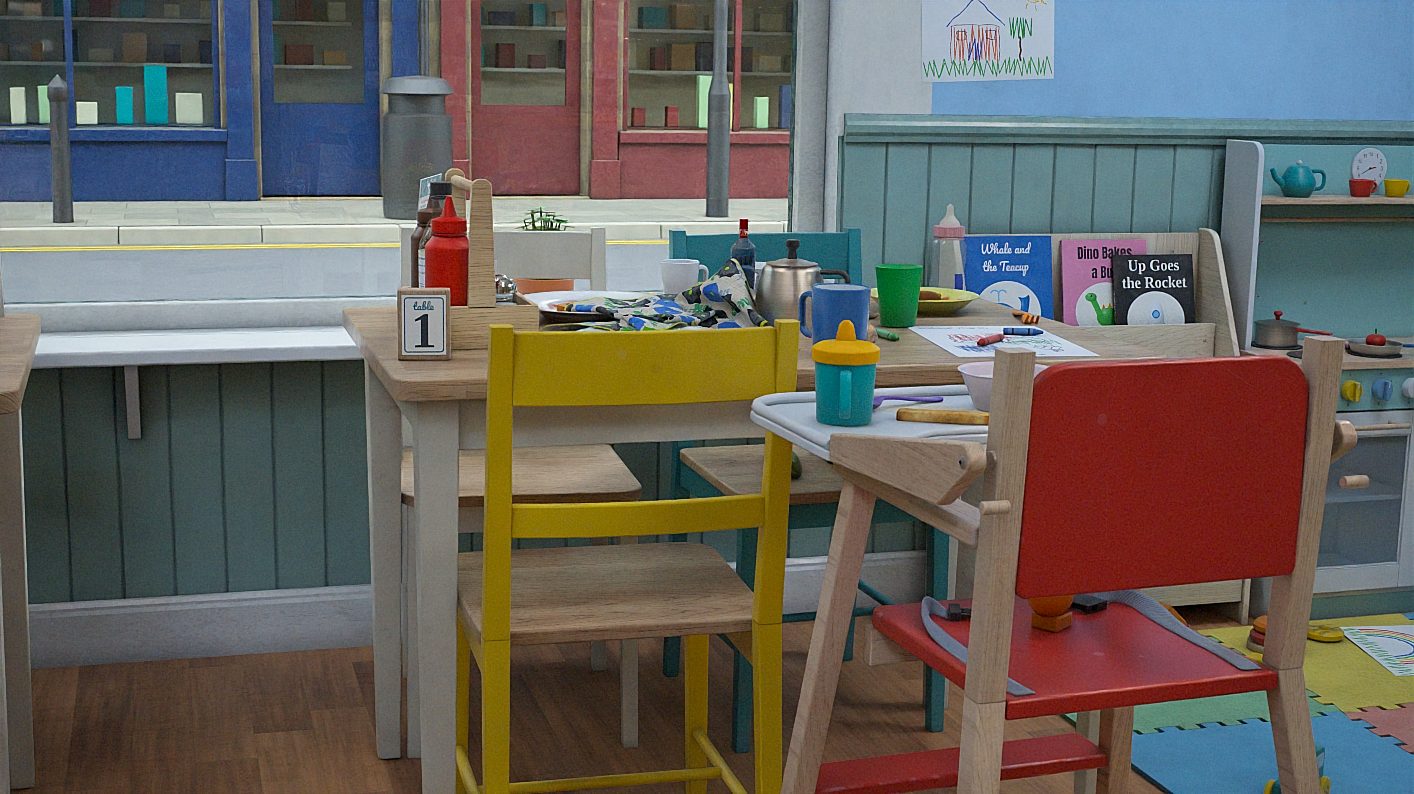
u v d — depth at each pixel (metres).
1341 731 3.223
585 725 3.217
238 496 3.514
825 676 1.998
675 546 2.679
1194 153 3.968
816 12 3.745
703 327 2.654
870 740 3.171
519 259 3.365
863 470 1.837
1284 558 1.759
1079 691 1.729
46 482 3.408
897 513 3.126
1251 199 3.875
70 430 3.404
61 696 3.304
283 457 3.526
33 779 2.883
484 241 2.534
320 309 3.567
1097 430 1.663
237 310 3.522
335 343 3.359
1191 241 3.966
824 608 1.981
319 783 2.936
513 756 3.067
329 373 3.522
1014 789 2.967
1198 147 3.968
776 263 2.799
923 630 1.907
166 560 3.497
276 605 3.558
